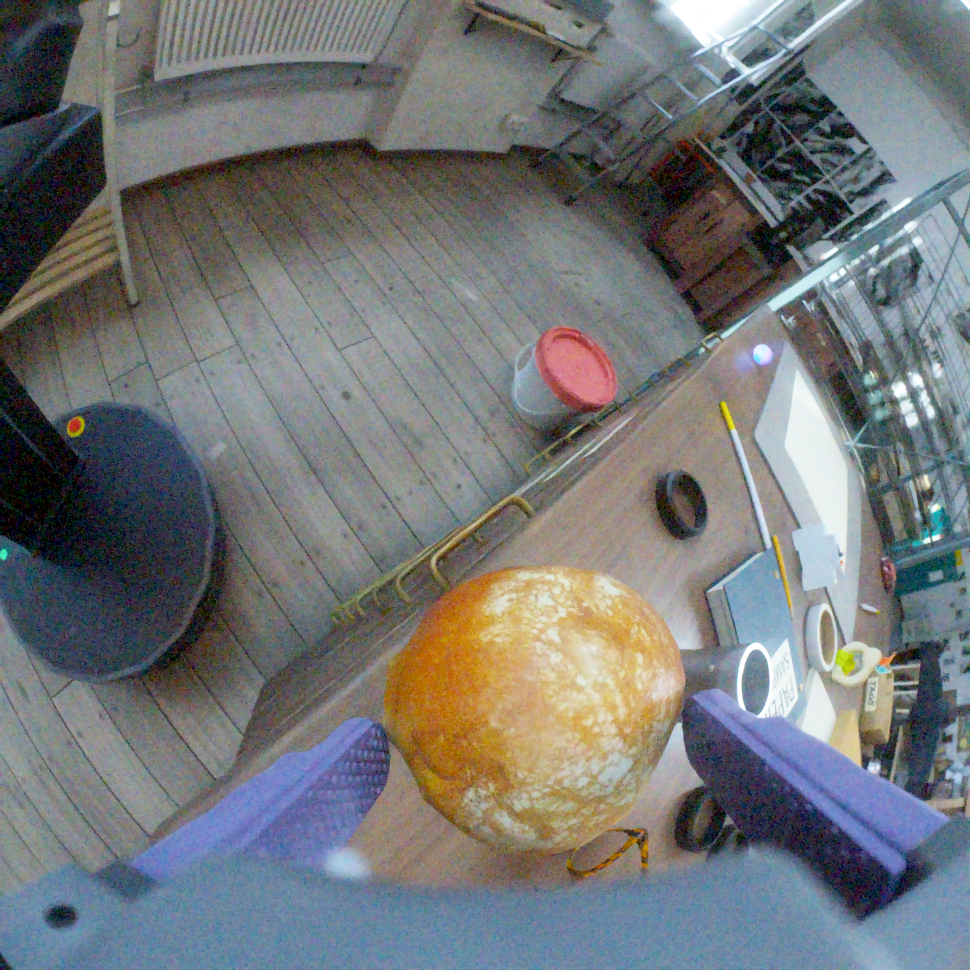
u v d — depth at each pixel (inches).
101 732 24.51
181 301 40.19
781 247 76.60
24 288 22.68
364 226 57.63
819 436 27.41
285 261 49.03
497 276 67.91
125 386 34.66
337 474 44.94
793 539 19.14
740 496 17.17
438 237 64.48
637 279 94.22
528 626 4.35
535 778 3.56
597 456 20.43
